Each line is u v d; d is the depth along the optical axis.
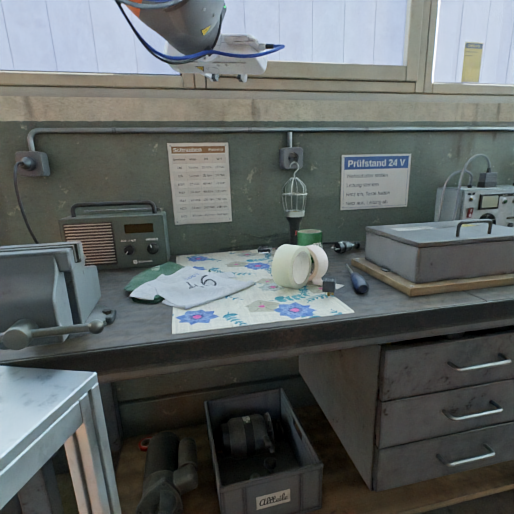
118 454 1.350
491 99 1.559
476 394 0.889
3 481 0.362
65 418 0.448
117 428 1.338
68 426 0.453
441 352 0.828
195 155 1.265
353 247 1.333
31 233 1.059
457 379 0.861
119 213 1.172
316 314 0.729
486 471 1.205
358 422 0.944
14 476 0.375
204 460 1.282
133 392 1.449
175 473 1.103
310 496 1.062
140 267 1.134
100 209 1.245
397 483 0.907
